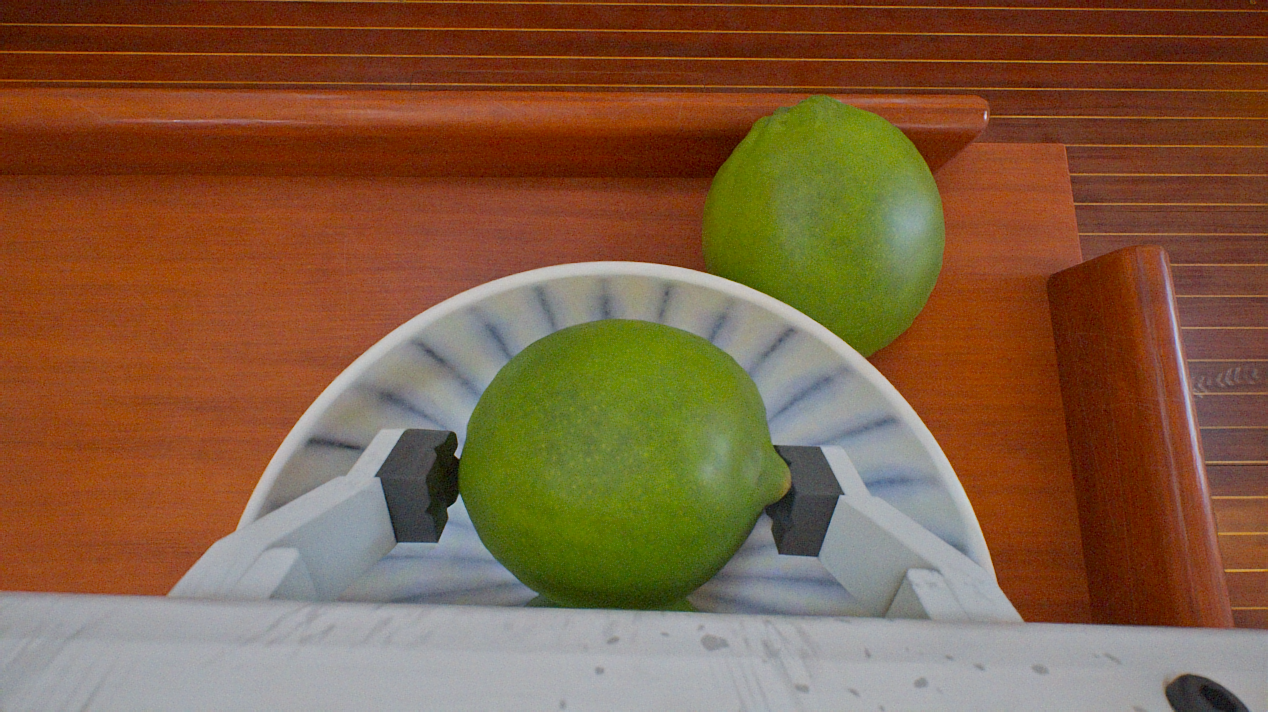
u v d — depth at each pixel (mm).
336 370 162
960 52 1024
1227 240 970
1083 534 157
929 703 53
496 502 87
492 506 89
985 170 177
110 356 161
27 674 51
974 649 59
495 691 52
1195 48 1035
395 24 1010
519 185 173
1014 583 155
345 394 108
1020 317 169
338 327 164
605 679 53
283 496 107
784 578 140
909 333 167
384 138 150
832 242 108
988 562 103
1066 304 163
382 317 165
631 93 147
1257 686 57
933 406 163
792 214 109
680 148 156
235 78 985
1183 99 1016
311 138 150
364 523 90
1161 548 134
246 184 171
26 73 979
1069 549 157
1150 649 60
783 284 114
